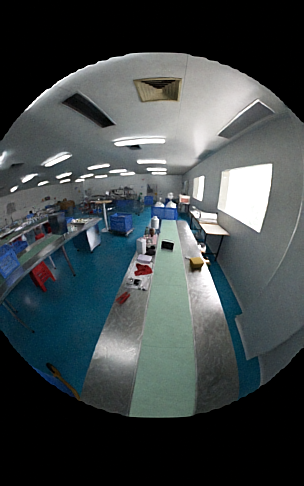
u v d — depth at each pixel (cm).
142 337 48.1
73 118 74.2
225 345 38.3
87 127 113.2
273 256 86.8
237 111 60.7
